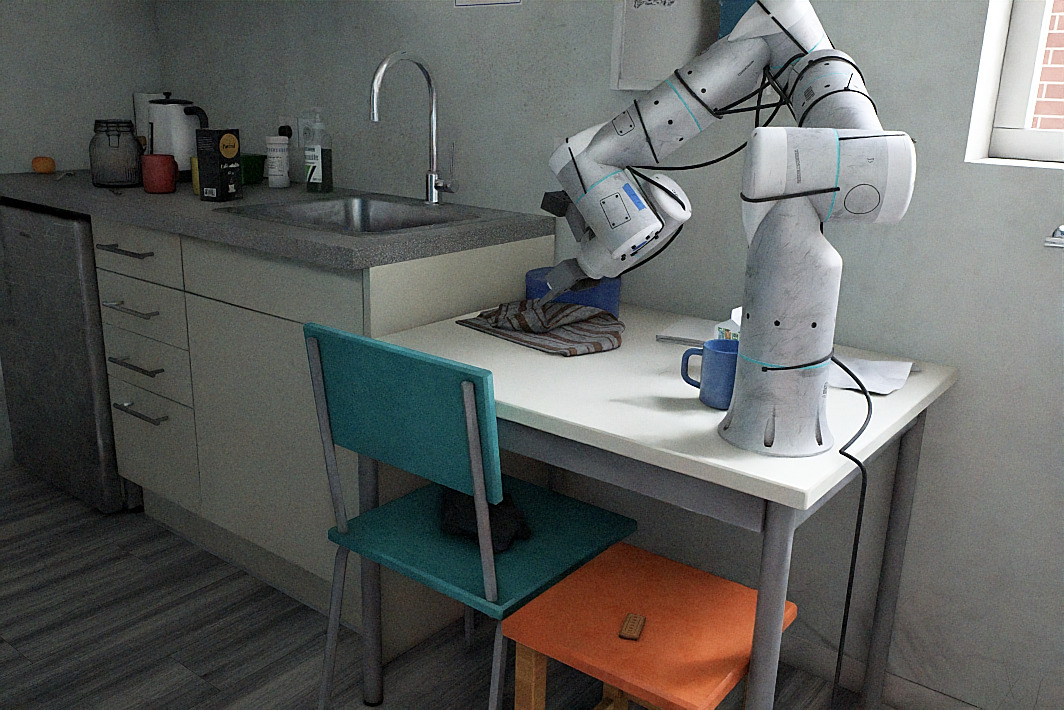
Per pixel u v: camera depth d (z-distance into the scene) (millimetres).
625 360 1657
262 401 2039
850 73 1339
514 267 2081
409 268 1819
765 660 1268
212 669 1965
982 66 1586
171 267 2152
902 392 1527
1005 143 1715
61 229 2356
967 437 1710
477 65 2230
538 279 1882
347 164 2582
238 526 2208
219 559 2409
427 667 1994
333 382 1489
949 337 1693
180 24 2919
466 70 2254
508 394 1458
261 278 1948
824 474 1192
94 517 2613
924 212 1675
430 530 1634
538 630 1346
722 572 2102
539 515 1703
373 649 1827
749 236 1229
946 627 1809
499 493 1345
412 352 1353
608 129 1531
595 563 1539
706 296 1981
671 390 1502
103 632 2082
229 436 2150
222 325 2073
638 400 1449
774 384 1236
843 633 1278
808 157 1156
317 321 1863
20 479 2838
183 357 2201
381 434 1457
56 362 2530
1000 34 1639
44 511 2639
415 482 1958
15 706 1833
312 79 2598
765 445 1257
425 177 2275
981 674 1786
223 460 2188
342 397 1488
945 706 1838
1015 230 1590
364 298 1762
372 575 1781
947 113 1617
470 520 1578
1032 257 1583
